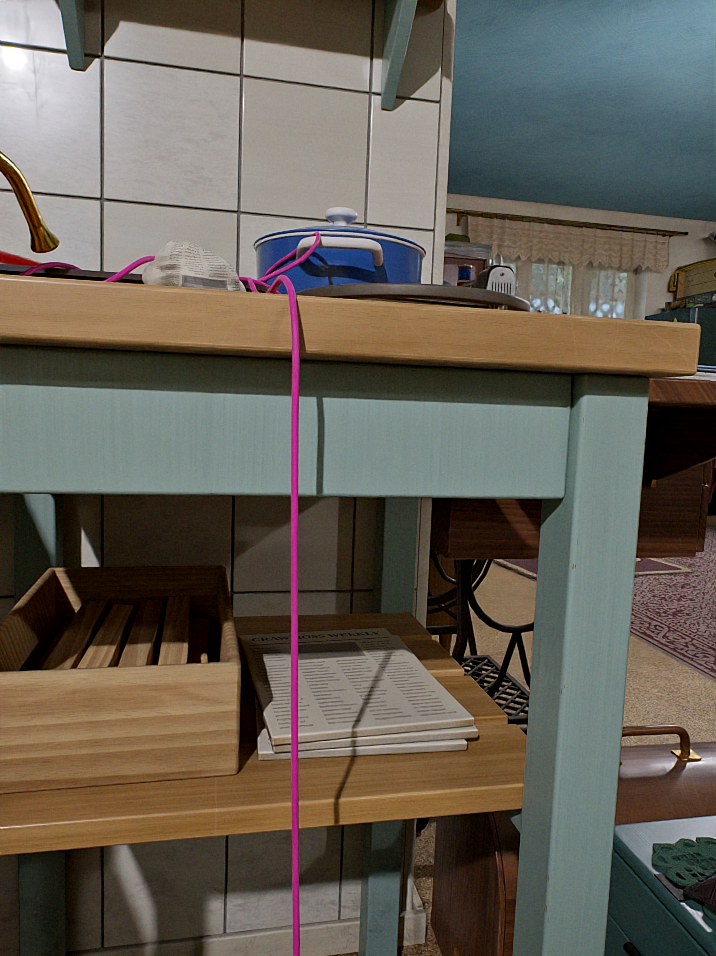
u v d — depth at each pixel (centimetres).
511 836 76.6
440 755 48.7
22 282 30.1
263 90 79.3
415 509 82.1
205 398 35.0
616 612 40.1
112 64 75.8
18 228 75.6
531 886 43.3
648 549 104.3
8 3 73.1
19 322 30.3
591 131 403.7
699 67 326.0
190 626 66.1
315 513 85.8
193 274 38.7
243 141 79.5
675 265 577.8
